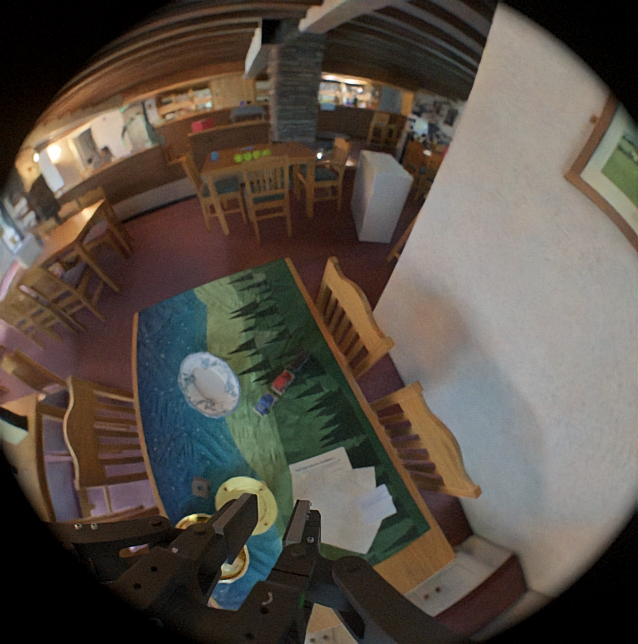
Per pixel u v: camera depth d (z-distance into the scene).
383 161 1.602
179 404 0.443
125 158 1.322
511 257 0.461
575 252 0.281
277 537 0.309
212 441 0.412
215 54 1.269
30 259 0.569
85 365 0.979
